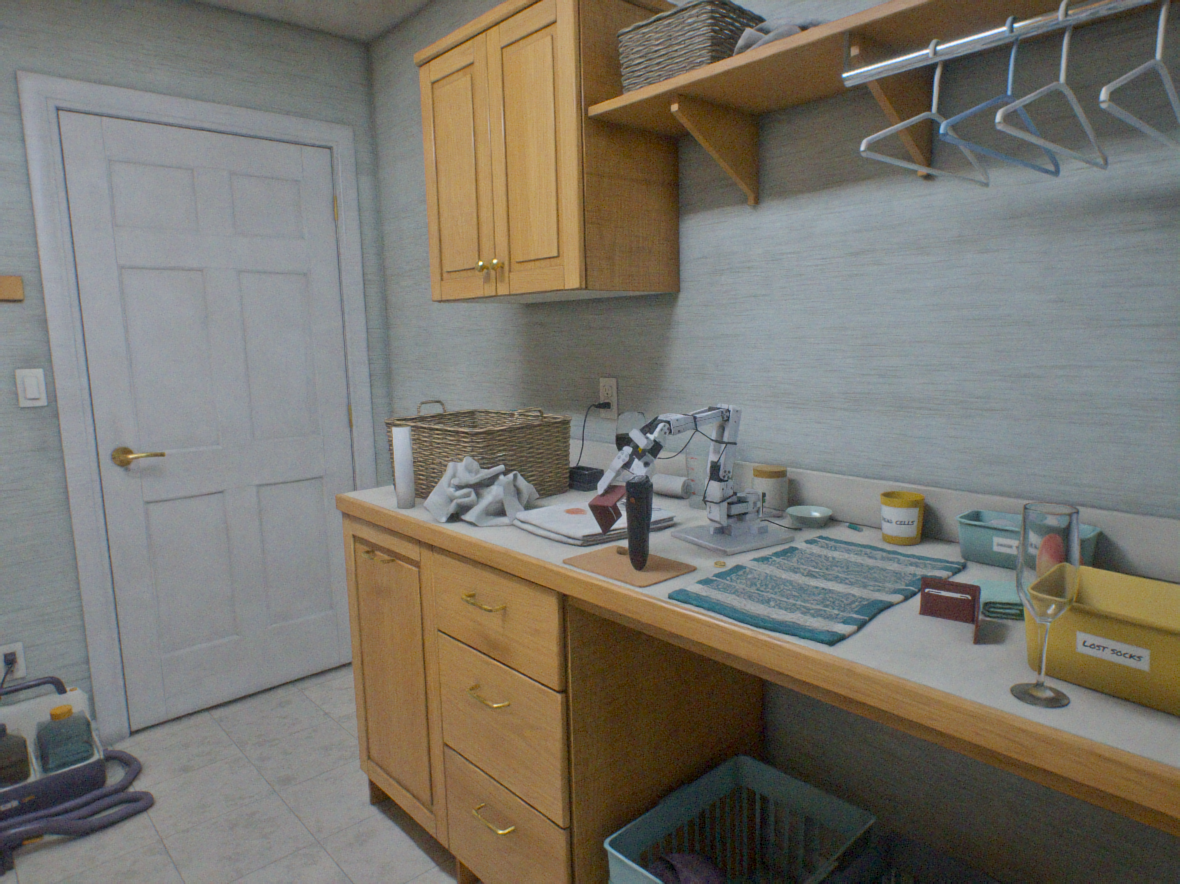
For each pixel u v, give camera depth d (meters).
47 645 2.428
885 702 0.907
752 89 1.502
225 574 2.778
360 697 2.104
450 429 1.827
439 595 1.706
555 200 1.738
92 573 2.481
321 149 2.867
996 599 1.077
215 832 2.085
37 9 2.272
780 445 1.751
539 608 1.427
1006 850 1.470
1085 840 1.364
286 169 2.789
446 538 1.637
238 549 2.794
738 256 1.779
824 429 1.662
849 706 0.979
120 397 2.502
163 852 2.008
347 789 2.268
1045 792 1.405
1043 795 1.408
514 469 1.870
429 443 1.911
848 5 1.515
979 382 1.411
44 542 2.399
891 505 1.445
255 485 2.814
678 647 1.615
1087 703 0.835
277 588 2.905
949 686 0.882
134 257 2.494
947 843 1.558
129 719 2.604
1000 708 0.829
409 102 2.778
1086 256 1.262
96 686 2.516
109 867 1.956
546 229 1.773
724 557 1.403
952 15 1.166
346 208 2.939
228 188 2.665
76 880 1.911
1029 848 1.438
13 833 1.967
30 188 2.297
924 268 1.462
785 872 1.686
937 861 1.409
